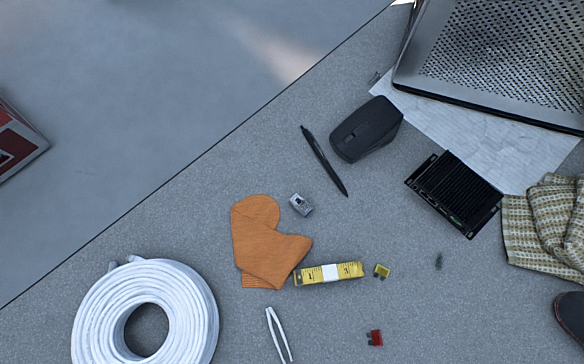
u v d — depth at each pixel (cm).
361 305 53.0
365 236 55.9
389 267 54.6
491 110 61.3
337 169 59.1
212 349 49.2
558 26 44.1
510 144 60.6
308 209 55.2
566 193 55.2
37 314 52.4
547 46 49.5
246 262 53.3
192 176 58.6
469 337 51.9
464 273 54.5
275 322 52.2
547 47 46.9
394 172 59.0
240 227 55.5
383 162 59.5
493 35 47.5
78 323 46.7
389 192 58.0
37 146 134.7
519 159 59.8
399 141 60.7
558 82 51.3
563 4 41.7
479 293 53.7
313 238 55.8
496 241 55.9
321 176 58.8
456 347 51.5
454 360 51.0
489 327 52.3
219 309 52.7
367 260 54.9
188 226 56.2
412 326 52.3
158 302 47.9
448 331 52.1
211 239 55.6
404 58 55.4
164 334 51.7
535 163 59.6
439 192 54.6
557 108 55.8
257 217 56.4
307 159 59.6
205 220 56.5
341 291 53.5
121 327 49.2
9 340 51.5
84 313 47.0
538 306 53.3
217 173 58.8
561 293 53.8
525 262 53.6
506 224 56.1
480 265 54.8
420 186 55.5
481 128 61.4
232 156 59.6
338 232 56.1
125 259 54.7
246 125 61.3
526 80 52.5
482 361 51.1
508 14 44.2
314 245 55.4
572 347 51.8
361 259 54.9
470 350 51.4
